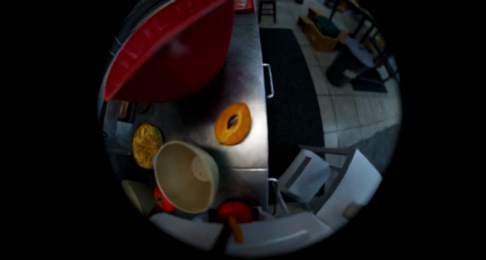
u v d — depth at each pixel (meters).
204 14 0.056
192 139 0.174
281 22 1.586
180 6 0.150
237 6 0.344
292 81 1.134
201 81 0.138
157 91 0.085
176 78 0.089
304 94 1.072
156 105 0.208
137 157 0.128
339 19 1.748
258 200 0.131
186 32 0.058
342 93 1.035
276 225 0.066
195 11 0.173
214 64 0.132
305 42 1.356
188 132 0.179
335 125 0.926
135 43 0.126
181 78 0.095
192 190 0.118
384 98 0.913
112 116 0.187
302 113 1.007
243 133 0.147
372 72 1.097
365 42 1.017
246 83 0.202
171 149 0.118
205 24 0.067
